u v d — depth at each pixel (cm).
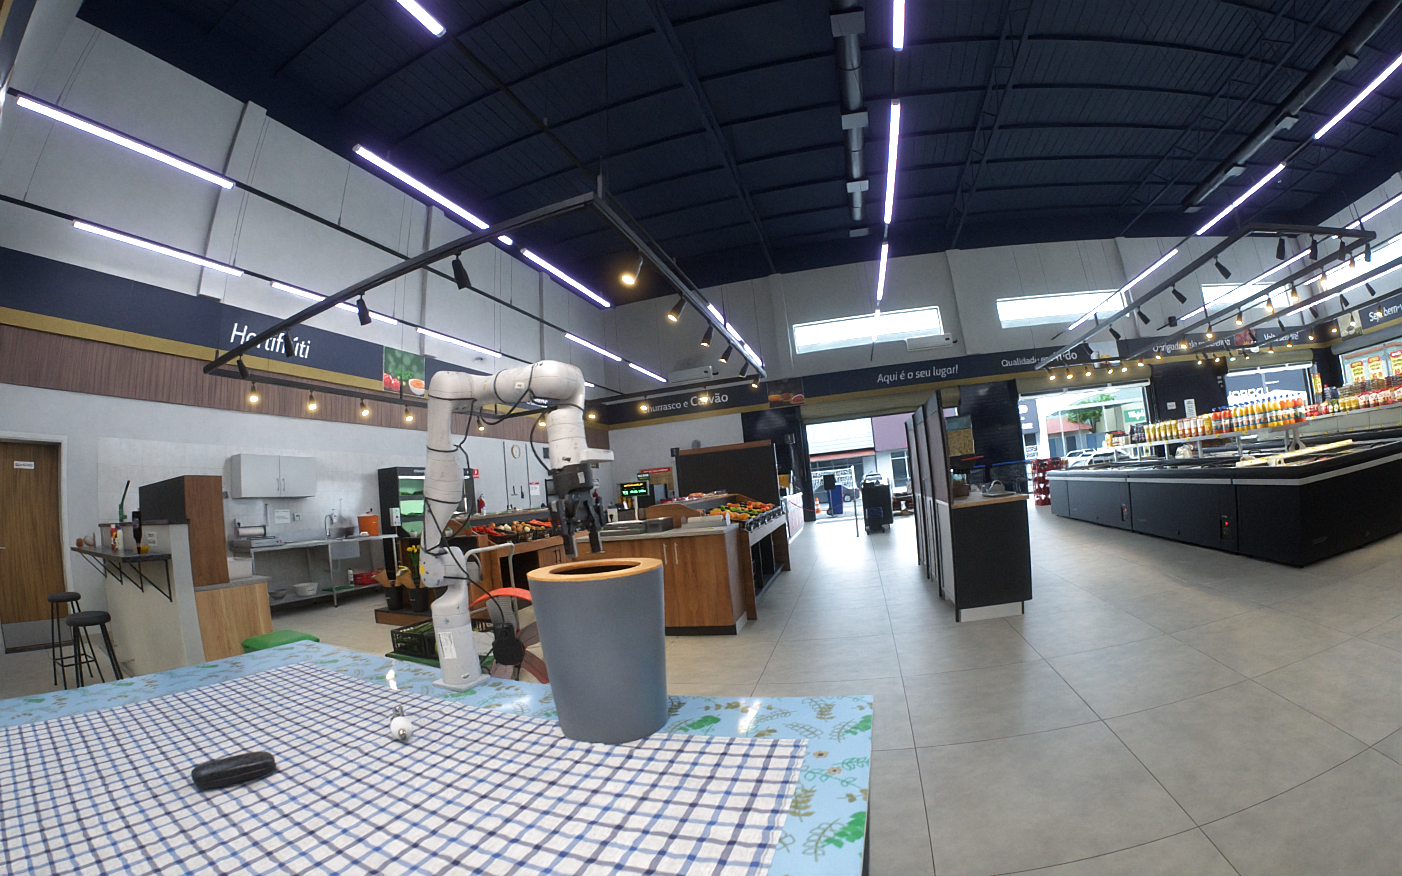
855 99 753.0
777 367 1486.8
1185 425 477.8
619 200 1148.4
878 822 145.6
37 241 218.8
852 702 89.5
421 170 868.0
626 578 83.5
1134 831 99.9
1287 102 513.6
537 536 611.3
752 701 96.3
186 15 321.0
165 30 302.8
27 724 36.3
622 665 82.0
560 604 81.5
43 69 151.6
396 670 119.6
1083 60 650.3
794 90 811.0
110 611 240.8
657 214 1230.1
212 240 452.6
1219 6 411.4
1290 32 378.5
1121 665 214.5
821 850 48.2
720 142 962.2
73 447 284.4
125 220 330.1
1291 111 518.0
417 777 65.6
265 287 552.0
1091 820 113.4
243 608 228.2
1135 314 1203.4
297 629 442.7
